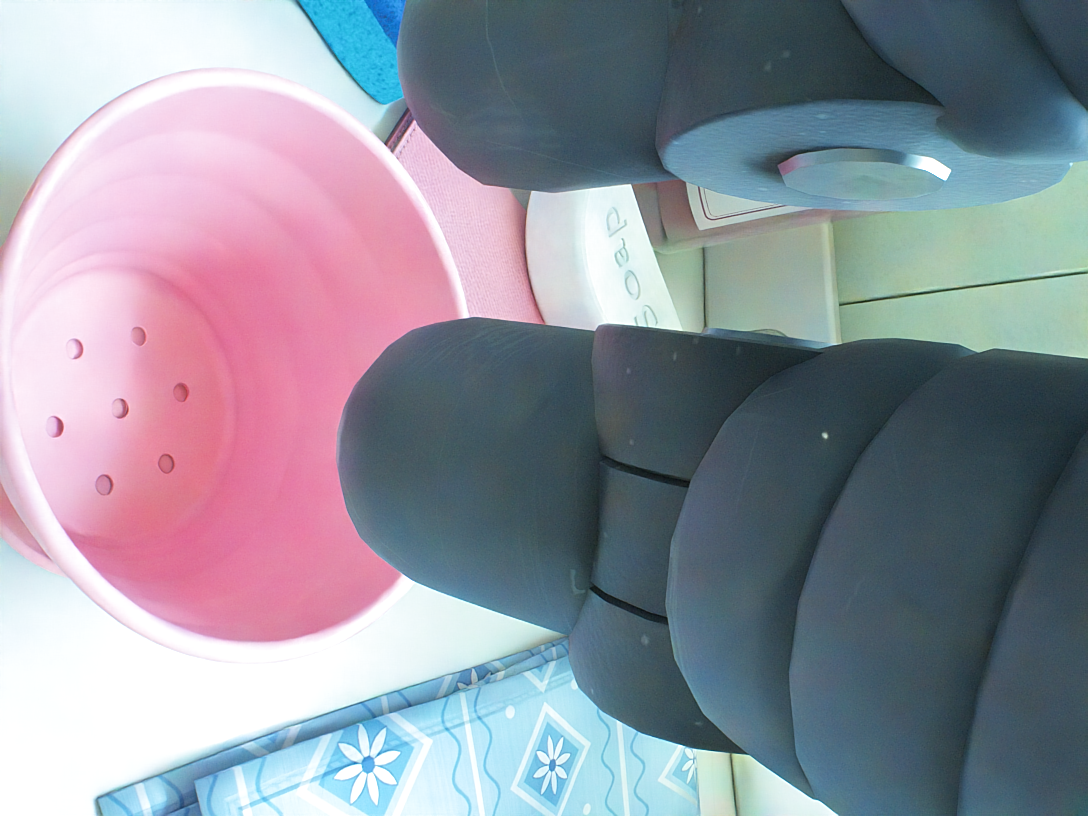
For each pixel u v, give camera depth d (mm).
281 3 124
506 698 178
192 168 77
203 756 95
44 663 66
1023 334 368
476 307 191
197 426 106
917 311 385
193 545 94
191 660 98
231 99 67
